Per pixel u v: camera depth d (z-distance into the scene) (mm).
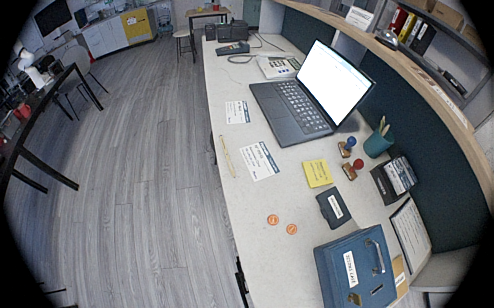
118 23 2044
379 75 439
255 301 227
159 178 1107
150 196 1016
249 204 355
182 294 659
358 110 589
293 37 923
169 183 1094
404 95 360
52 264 449
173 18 2545
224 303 657
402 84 356
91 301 431
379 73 436
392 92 404
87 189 942
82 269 557
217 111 518
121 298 537
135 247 784
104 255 686
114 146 1225
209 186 1113
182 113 1507
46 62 1068
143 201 986
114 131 1326
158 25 2870
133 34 2386
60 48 1724
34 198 697
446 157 237
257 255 288
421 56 808
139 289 616
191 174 1154
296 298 230
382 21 1178
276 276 261
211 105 533
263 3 834
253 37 971
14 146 311
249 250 294
